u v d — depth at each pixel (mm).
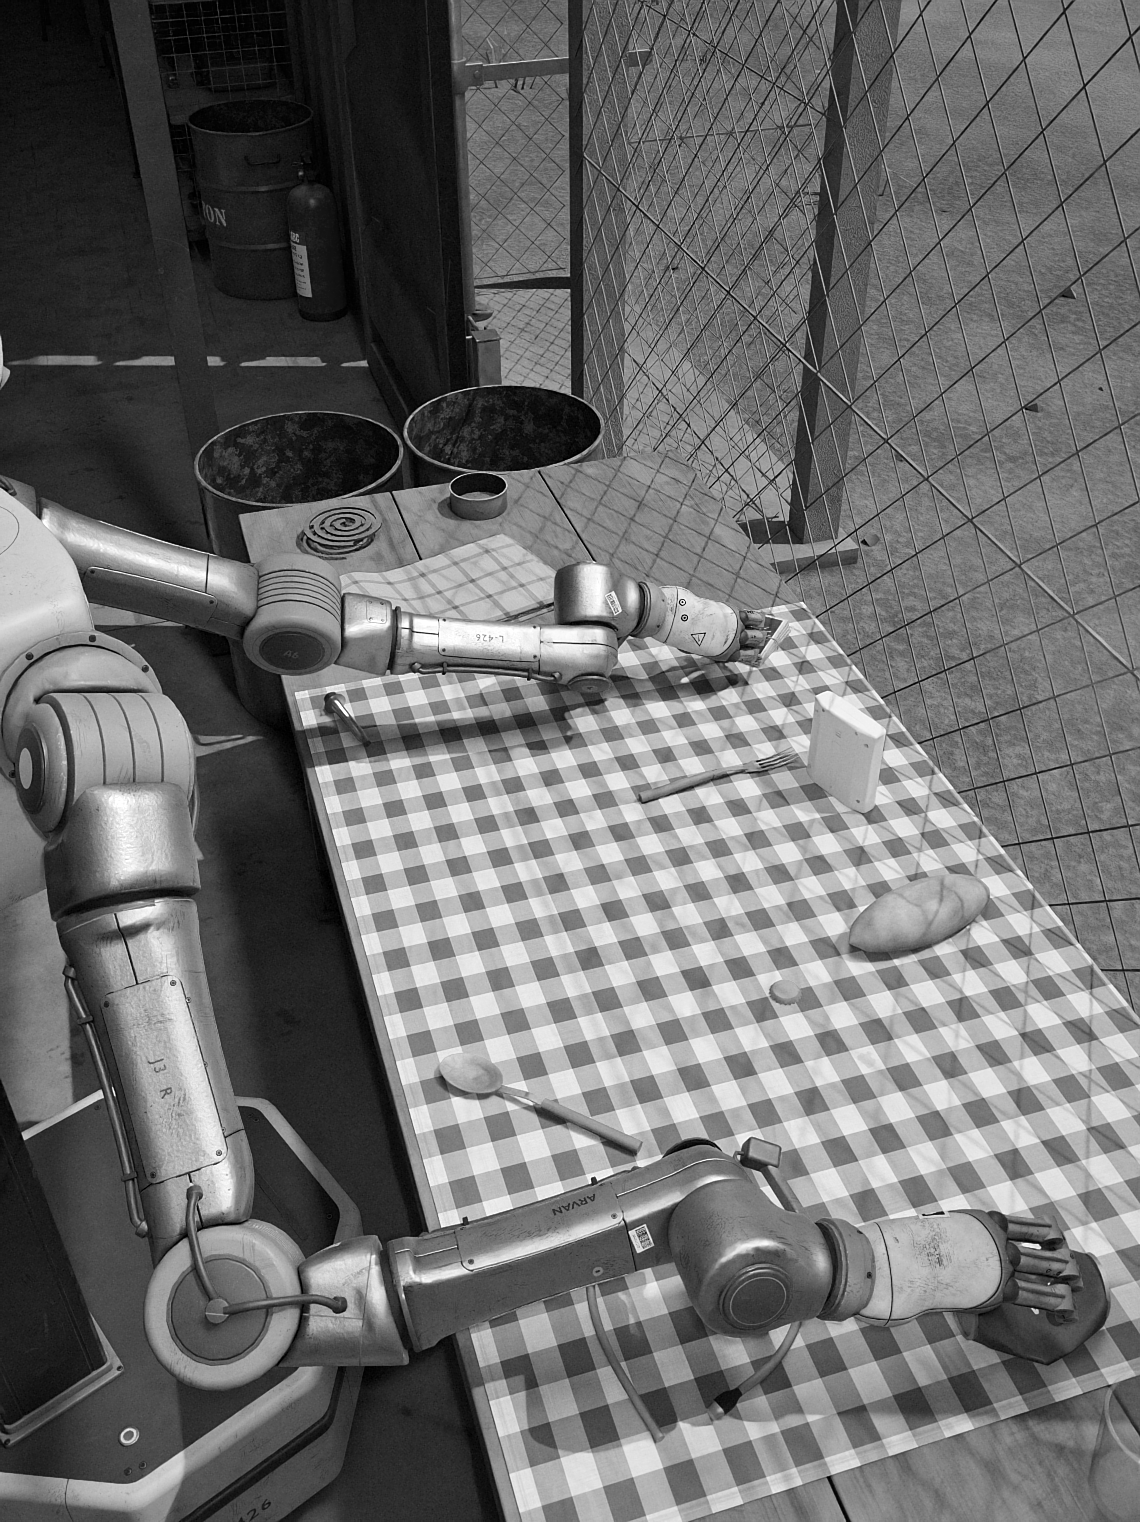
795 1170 1236
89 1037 1011
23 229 5346
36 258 5109
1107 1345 1111
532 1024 1365
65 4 8314
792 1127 1271
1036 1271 1005
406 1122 1280
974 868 1526
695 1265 944
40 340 4543
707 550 2041
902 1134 1264
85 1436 1567
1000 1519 1013
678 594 1701
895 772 1651
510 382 4270
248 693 2965
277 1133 1874
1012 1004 1379
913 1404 1076
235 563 1507
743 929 1459
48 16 7888
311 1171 1829
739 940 1448
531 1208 1022
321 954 2477
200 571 1475
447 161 2926
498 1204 1213
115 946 1008
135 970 1007
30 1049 2320
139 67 2492
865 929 1410
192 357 2812
